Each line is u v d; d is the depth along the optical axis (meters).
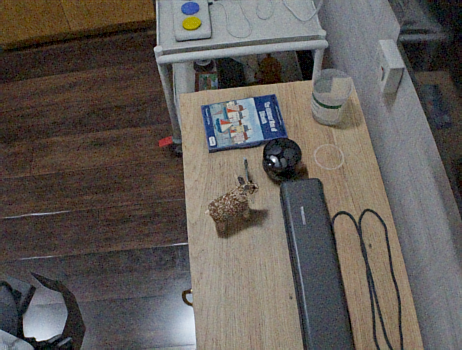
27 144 1.982
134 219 1.782
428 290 0.973
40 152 1.957
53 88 2.125
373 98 1.219
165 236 1.742
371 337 0.930
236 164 1.145
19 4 1.976
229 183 1.122
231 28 1.444
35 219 1.807
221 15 1.475
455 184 0.558
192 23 1.406
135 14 2.117
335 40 1.516
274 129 1.169
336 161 1.132
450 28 0.511
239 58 1.914
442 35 0.535
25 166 1.929
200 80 1.772
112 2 2.042
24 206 1.838
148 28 2.268
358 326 0.944
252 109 1.202
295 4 1.483
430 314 0.968
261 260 1.027
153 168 1.884
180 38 1.409
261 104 1.208
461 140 0.528
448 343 0.876
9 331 0.557
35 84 2.146
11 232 1.786
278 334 0.948
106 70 2.153
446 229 0.865
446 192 0.851
